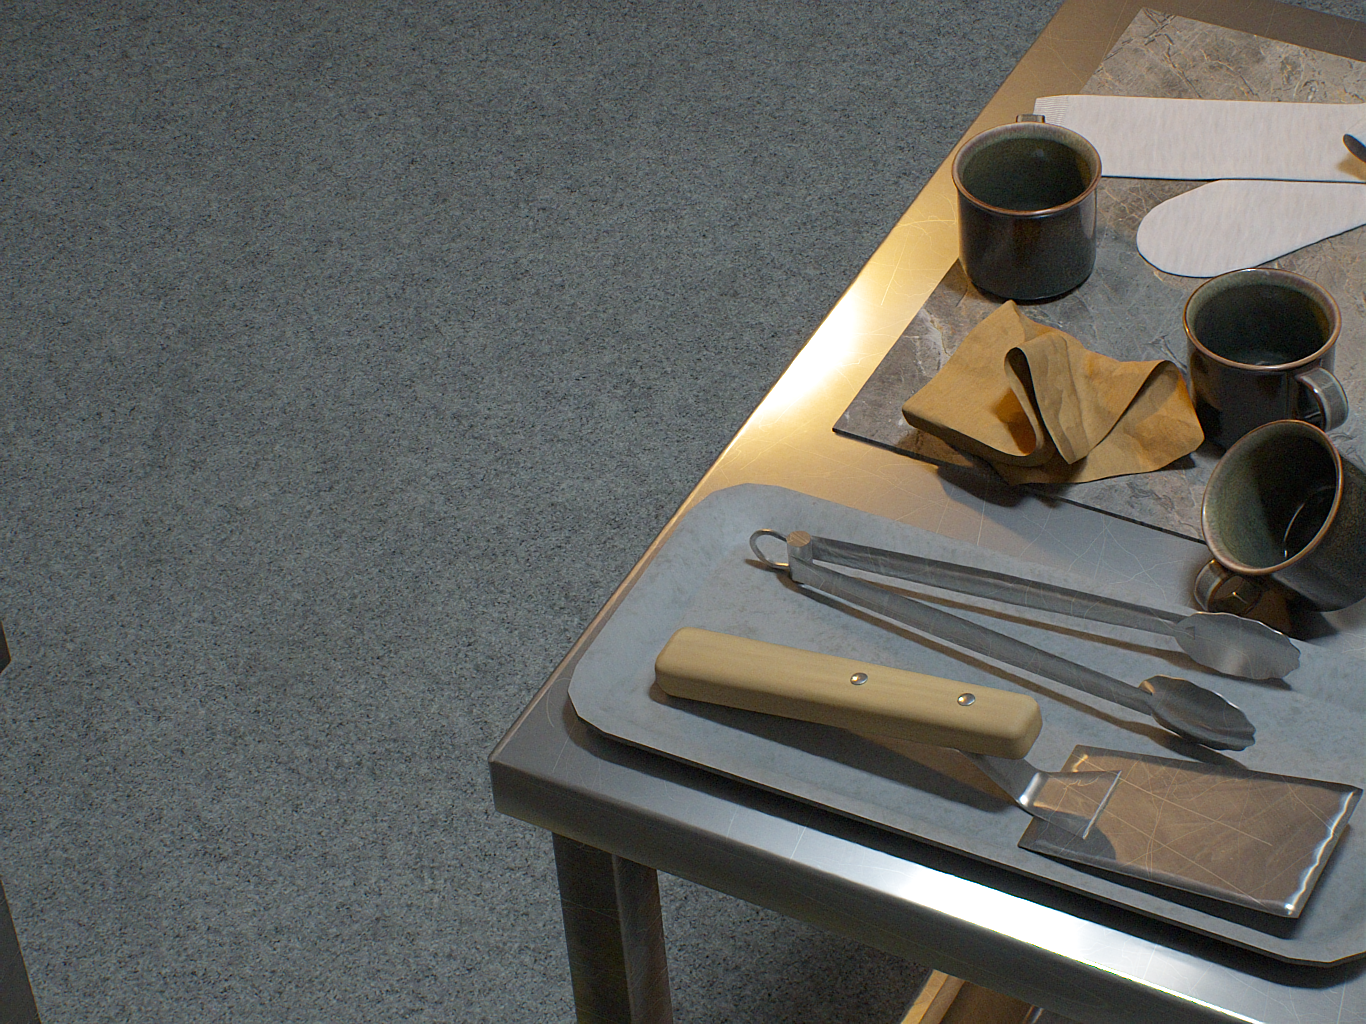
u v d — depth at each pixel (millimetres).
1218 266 2244
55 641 3333
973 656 2030
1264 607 2047
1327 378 2075
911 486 2133
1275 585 2005
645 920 2103
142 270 3696
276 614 3339
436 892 3094
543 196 3738
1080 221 2205
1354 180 2291
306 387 3555
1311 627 2034
